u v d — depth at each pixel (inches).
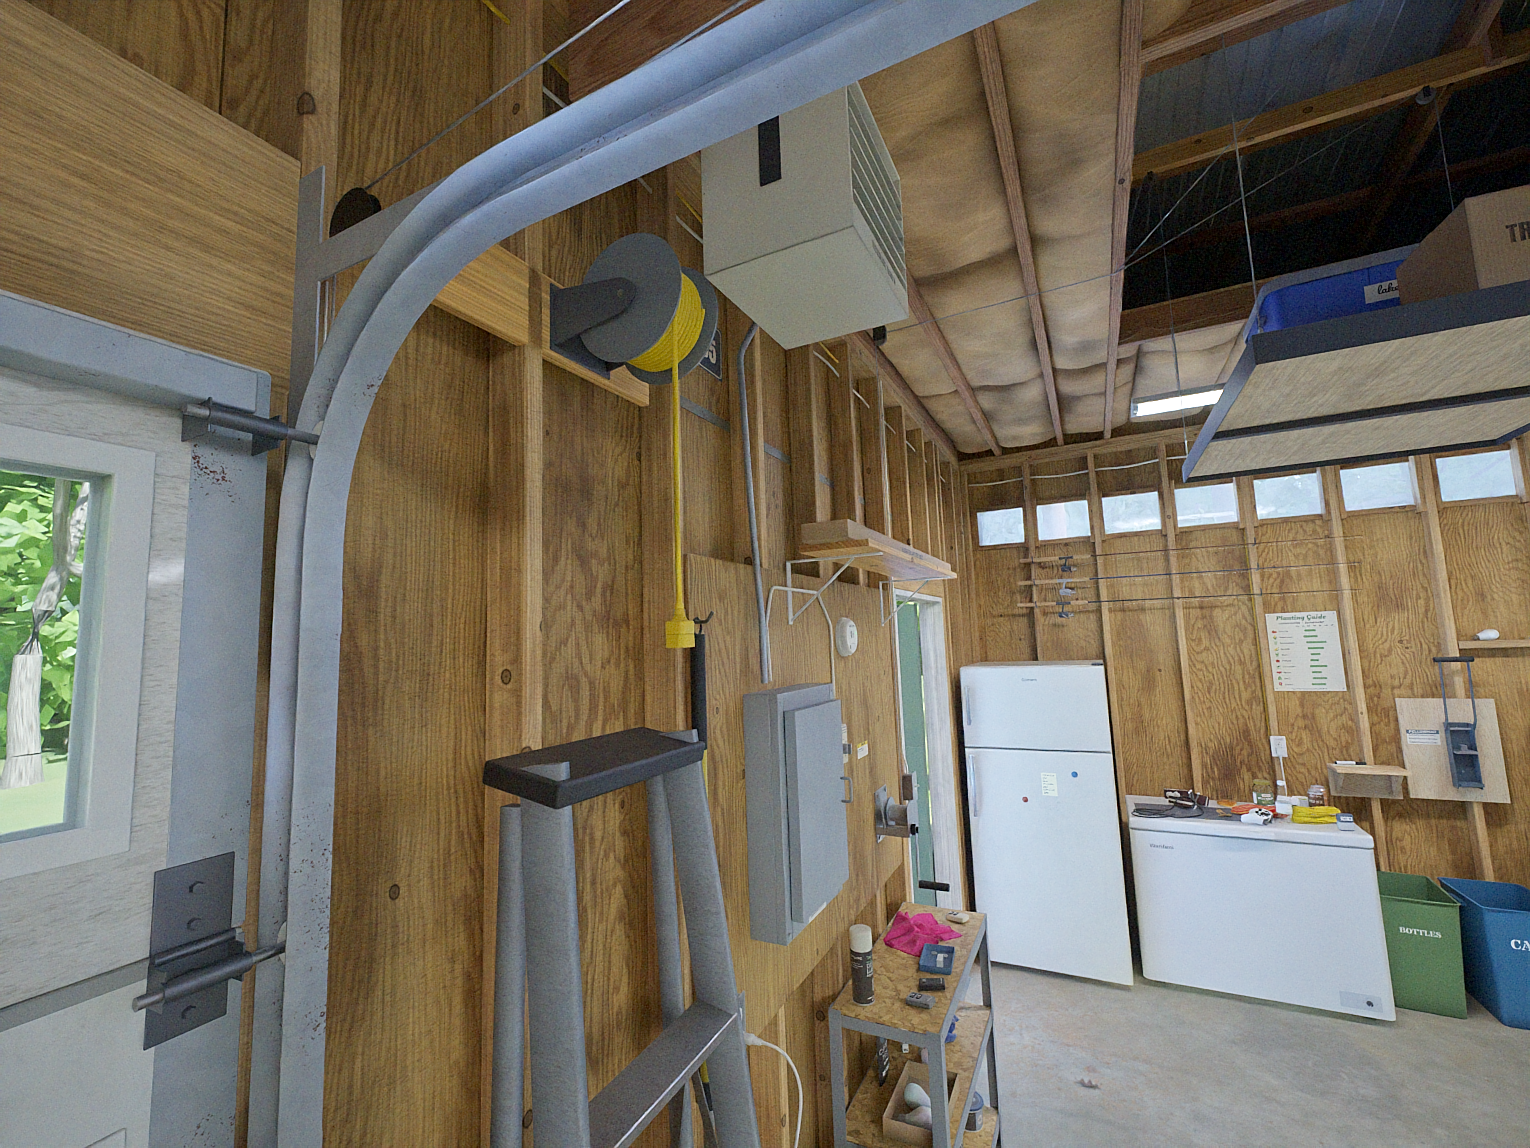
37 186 21.98
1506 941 114.87
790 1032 72.64
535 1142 31.01
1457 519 138.38
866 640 95.55
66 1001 19.24
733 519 70.34
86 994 19.62
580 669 47.97
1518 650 132.59
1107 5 52.40
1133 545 165.51
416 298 23.75
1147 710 161.12
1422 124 101.23
